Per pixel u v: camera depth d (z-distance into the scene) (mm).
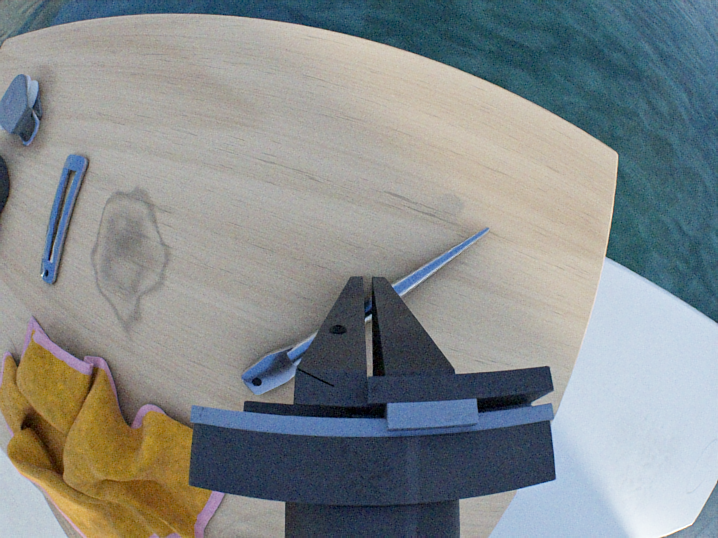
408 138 197
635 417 377
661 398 381
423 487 70
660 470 376
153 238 189
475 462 74
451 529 74
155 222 189
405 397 80
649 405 379
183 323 187
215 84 195
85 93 191
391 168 196
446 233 196
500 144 200
